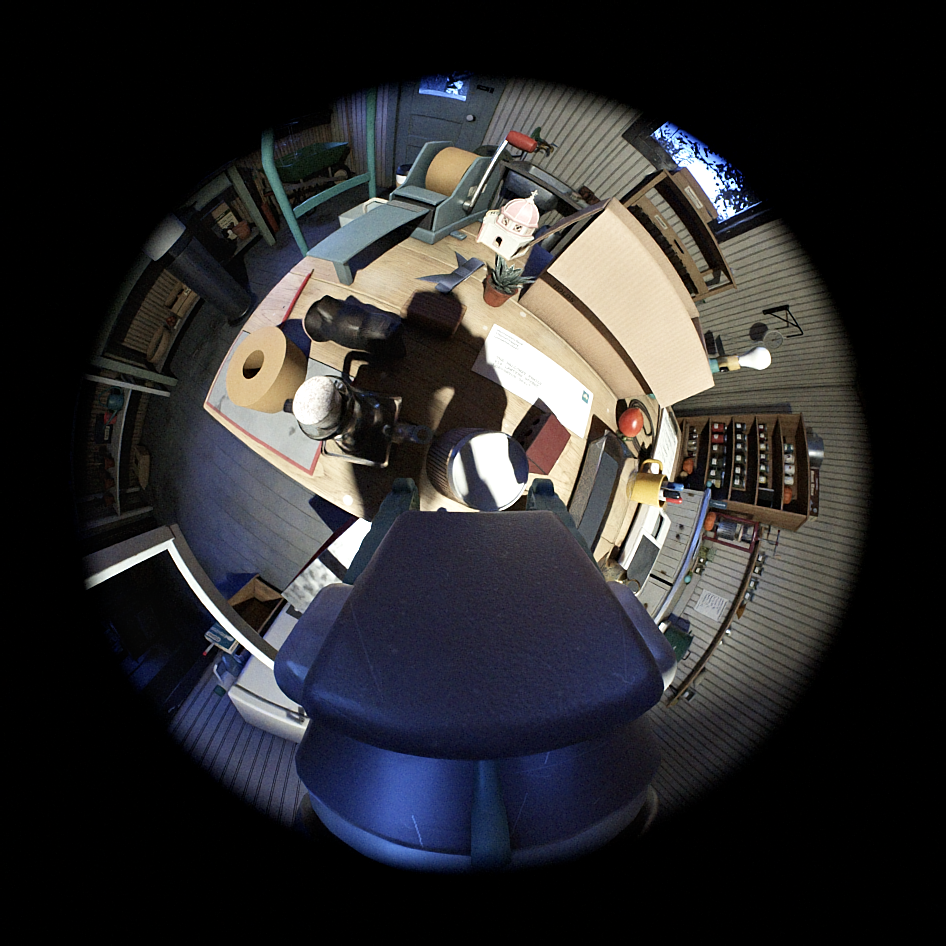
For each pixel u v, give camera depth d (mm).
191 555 69
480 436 163
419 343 236
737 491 760
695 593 824
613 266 111
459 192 107
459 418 266
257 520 767
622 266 105
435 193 106
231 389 110
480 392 270
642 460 420
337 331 154
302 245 159
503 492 175
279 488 818
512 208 135
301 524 881
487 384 272
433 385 250
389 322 166
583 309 215
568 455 329
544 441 249
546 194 368
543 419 256
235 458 676
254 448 176
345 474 229
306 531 894
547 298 230
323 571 377
